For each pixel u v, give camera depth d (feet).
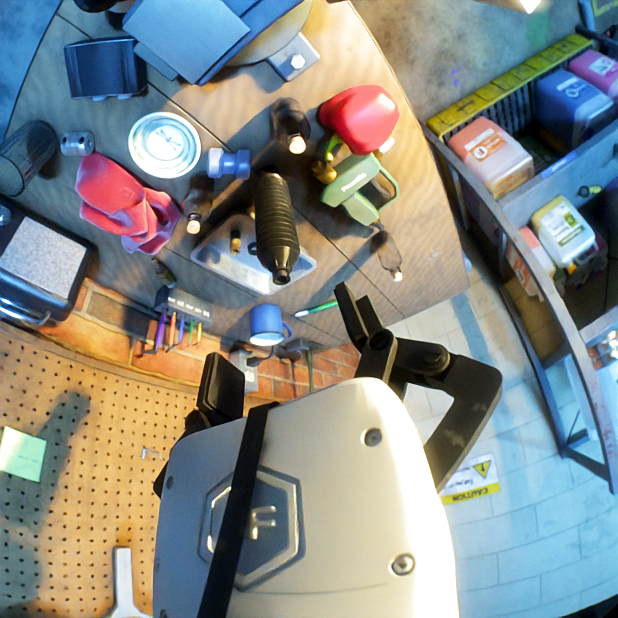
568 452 1.574
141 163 1.118
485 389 0.207
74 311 1.658
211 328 2.535
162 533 0.208
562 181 2.106
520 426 2.550
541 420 2.348
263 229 0.981
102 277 1.847
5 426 0.891
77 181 1.132
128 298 2.081
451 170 3.507
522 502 1.853
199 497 0.230
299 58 0.830
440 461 0.185
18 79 0.749
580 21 1.788
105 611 0.537
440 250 1.837
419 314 4.730
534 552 1.180
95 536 0.871
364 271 1.965
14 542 0.527
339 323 2.625
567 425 1.991
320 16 0.761
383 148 1.121
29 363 1.186
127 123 1.029
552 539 1.120
